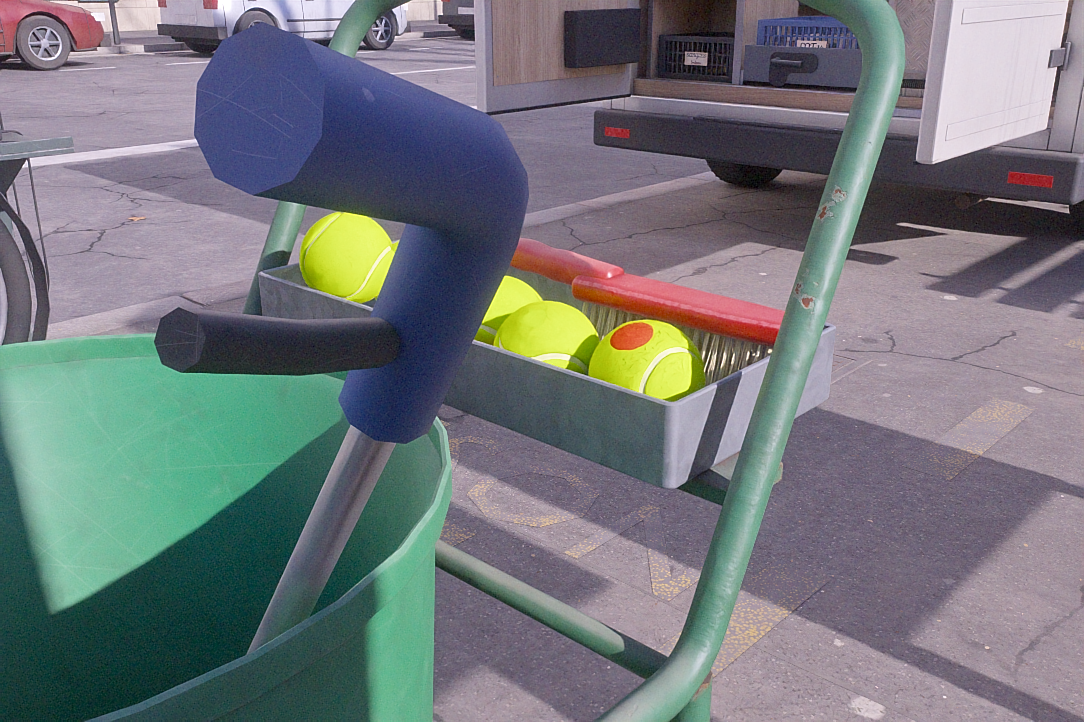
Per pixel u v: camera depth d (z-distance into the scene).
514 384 0.599
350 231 0.708
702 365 0.585
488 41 3.553
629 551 1.825
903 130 3.493
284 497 0.664
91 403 0.657
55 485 0.664
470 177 0.228
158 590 0.701
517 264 0.735
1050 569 1.769
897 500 2.000
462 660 1.536
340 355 0.262
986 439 2.261
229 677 0.340
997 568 1.772
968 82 2.637
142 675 0.718
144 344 0.658
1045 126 3.147
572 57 3.814
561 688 1.474
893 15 0.530
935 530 1.892
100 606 0.696
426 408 0.305
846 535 1.876
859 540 1.859
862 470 2.122
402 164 0.205
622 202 4.673
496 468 2.136
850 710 1.430
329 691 0.392
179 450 0.672
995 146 3.296
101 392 0.656
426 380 0.294
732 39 4.038
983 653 1.551
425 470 0.520
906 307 3.166
